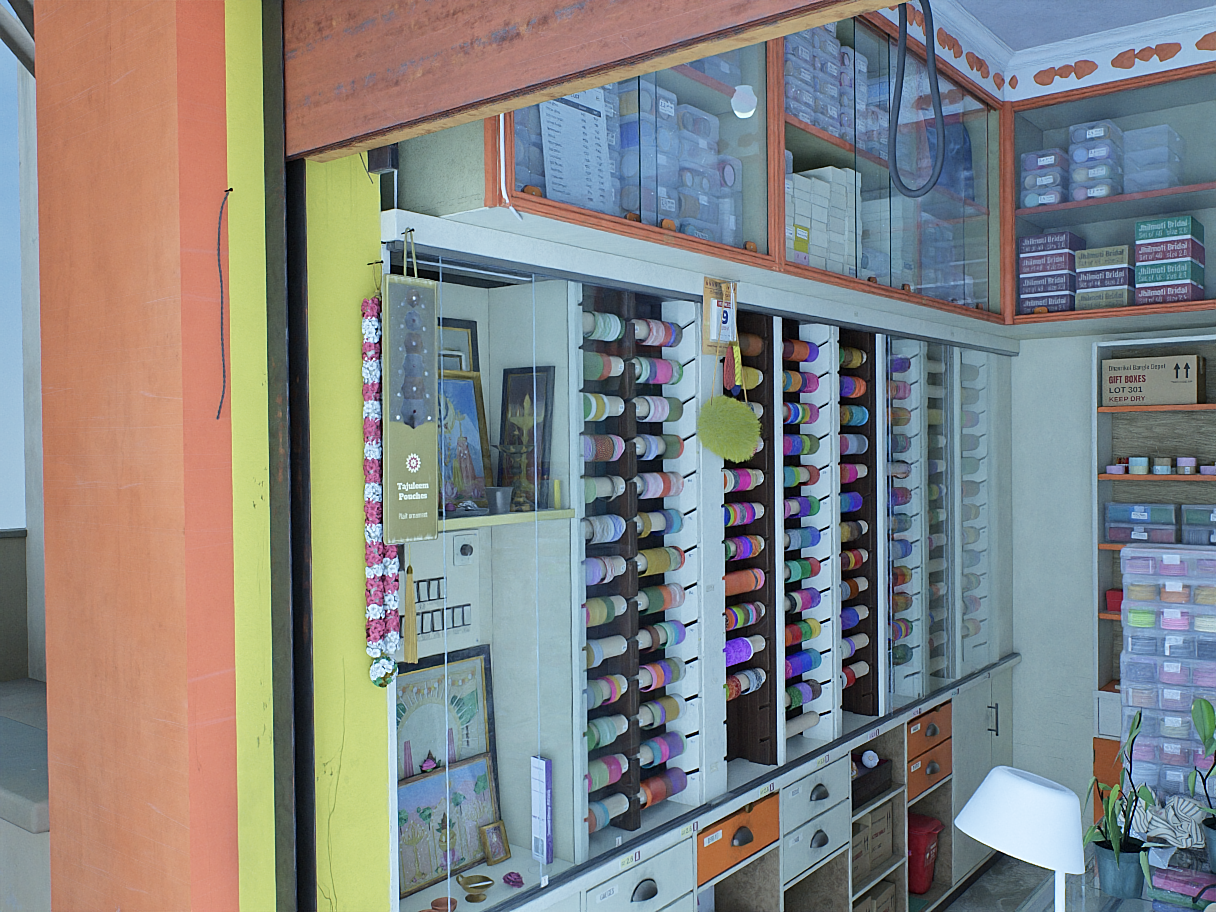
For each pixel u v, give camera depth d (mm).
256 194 1782
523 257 2228
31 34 3948
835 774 3431
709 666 2850
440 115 1559
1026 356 4730
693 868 2795
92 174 1844
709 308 2779
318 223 1879
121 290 1790
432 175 2065
